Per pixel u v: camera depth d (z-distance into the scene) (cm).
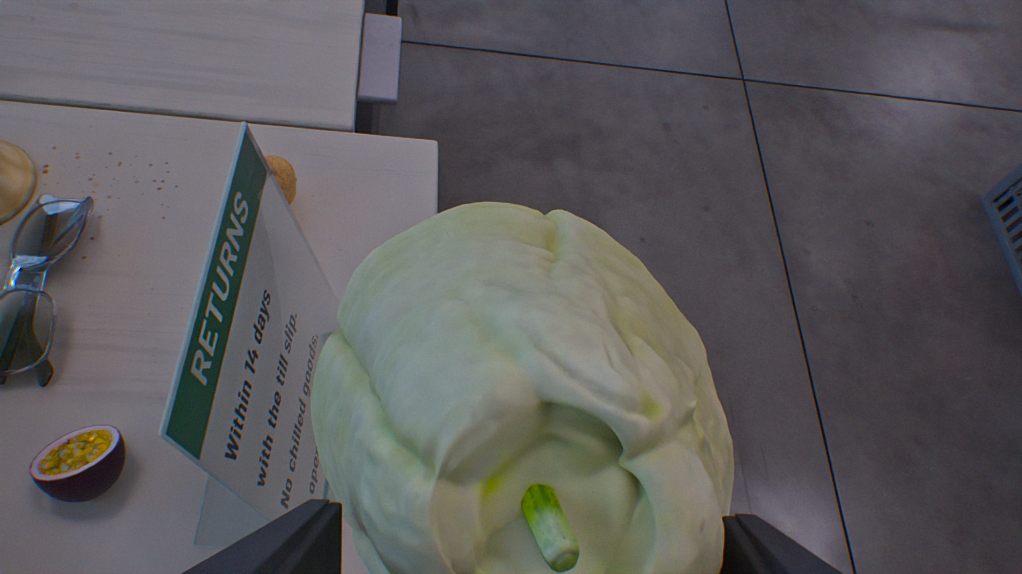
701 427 12.3
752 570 10.0
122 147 60.5
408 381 9.8
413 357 10.1
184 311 55.1
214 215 59.1
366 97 67.7
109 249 56.3
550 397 9.3
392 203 62.4
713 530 9.7
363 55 69.8
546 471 9.8
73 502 48.0
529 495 9.6
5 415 49.7
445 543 9.2
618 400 9.3
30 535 46.7
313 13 70.6
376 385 11.0
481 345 9.7
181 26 67.2
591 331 9.9
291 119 64.6
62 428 49.9
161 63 64.9
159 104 63.0
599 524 9.7
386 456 9.7
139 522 48.1
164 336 54.0
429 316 10.9
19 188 56.3
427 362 9.9
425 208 62.7
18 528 46.8
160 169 60.1
